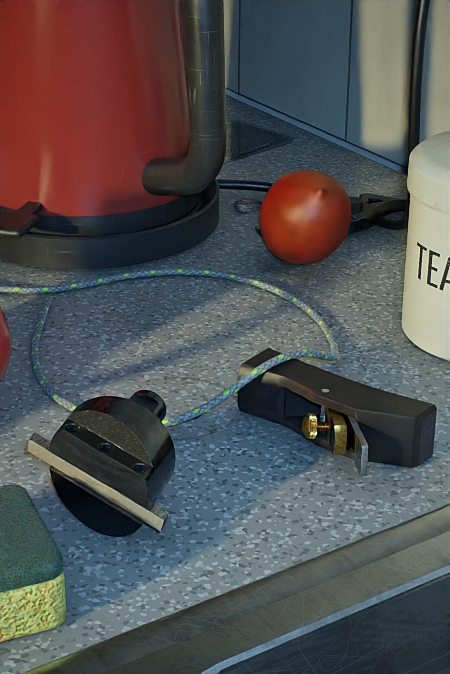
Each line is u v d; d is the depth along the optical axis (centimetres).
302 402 70.4
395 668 59.6
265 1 115.3
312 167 105.6
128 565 60.0
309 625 56.1
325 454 68.3
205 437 69.7
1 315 65.5
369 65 105.9
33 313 82.4
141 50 85.3
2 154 87.5
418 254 76.6
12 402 72.8
